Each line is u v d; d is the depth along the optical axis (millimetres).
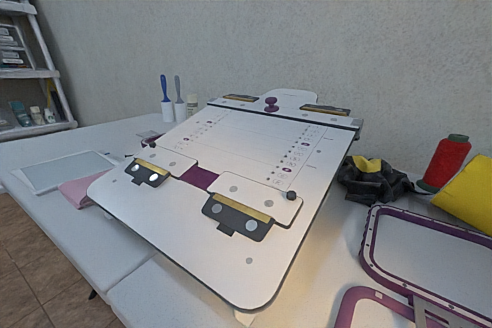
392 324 294
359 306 313
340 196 558
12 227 1466
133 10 1195
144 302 311
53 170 630
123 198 398
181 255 295
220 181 385
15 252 1288
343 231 445
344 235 435
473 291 341
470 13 542
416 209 516
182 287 332
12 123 1936
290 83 843
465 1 540
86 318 973
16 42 1715
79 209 486
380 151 749
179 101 1072
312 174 378
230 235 304
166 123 1118
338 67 731
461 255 400
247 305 238
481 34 544
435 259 390
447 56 584
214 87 1062
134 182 423
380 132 728
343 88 745
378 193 515
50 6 1690
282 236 296
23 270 1185
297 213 315
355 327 289
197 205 360
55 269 1187
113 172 466
